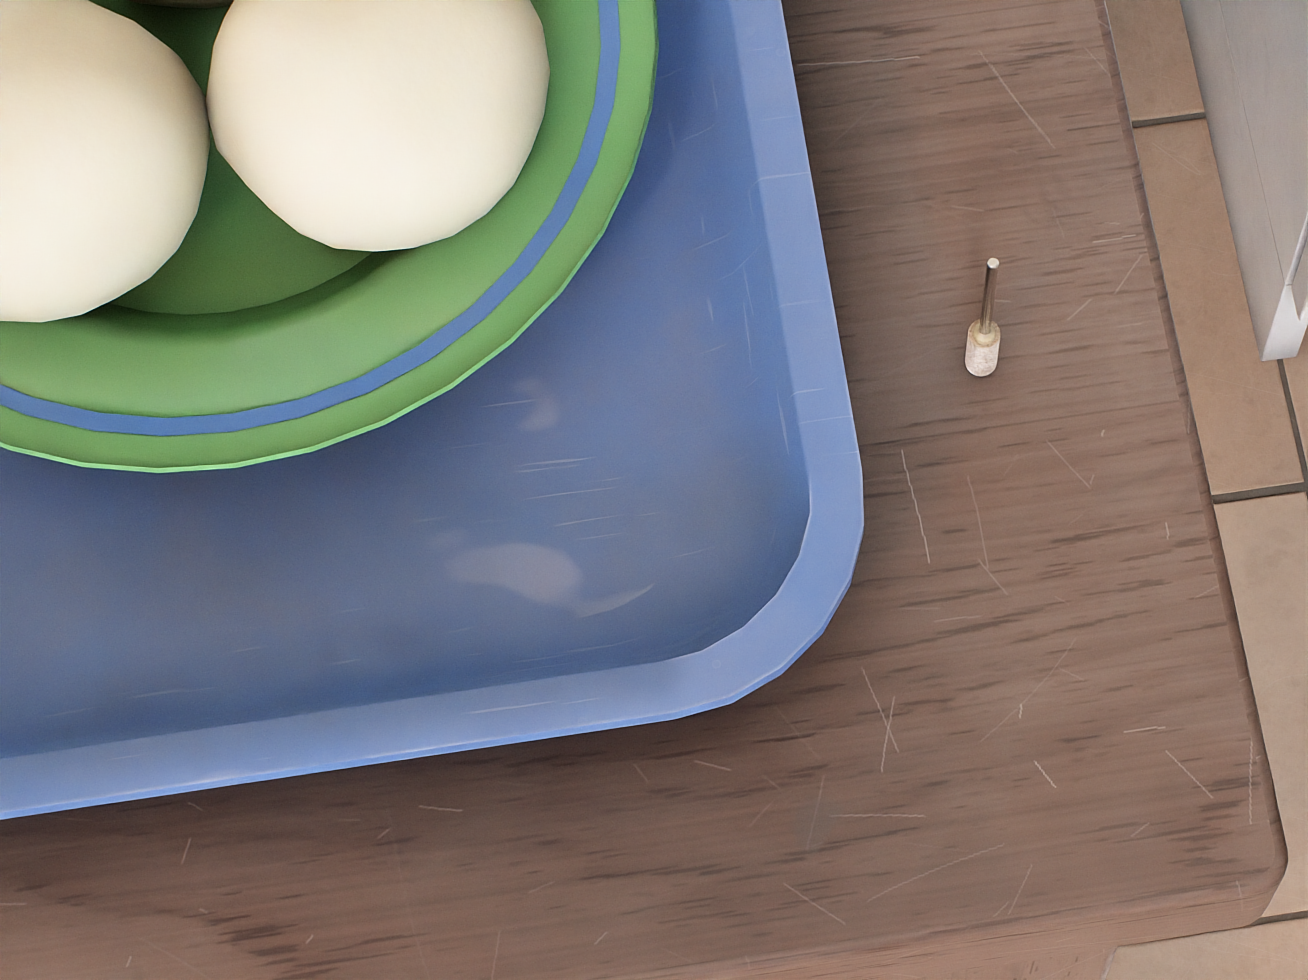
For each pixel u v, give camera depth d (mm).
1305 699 1408
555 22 638
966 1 665
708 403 625
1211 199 1496
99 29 599
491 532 615
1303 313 1374
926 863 598
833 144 652
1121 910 597
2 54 590
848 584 594
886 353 636
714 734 606
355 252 631
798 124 626
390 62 592
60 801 573
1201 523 624
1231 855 600
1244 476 1446
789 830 600
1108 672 612
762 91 629
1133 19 1530
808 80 657
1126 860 599
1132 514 624
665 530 616
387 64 592
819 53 660
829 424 603
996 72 659
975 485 626
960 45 661
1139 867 599
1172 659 614
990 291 602
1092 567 620
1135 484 627
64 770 575
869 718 608
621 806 600
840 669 611
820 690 610
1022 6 665
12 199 586
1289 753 1399
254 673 603
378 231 608
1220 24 1447
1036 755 606
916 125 654
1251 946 1367
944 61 660
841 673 611
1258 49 1376
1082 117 656
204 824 597
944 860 598
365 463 620
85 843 595
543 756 604
